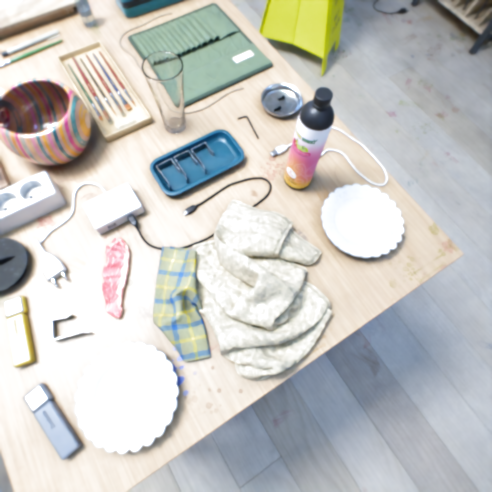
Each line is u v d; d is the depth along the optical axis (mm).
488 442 1157
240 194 642
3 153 662
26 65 750
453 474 1119
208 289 536
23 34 786
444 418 1181
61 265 567
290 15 1602
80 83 722
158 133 690
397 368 1239
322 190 650
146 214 620
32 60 756
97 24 805
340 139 697
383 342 1272
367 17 1959
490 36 1803
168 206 628
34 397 491
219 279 549
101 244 596
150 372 508
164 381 500
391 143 1623
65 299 558
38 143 568
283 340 508
